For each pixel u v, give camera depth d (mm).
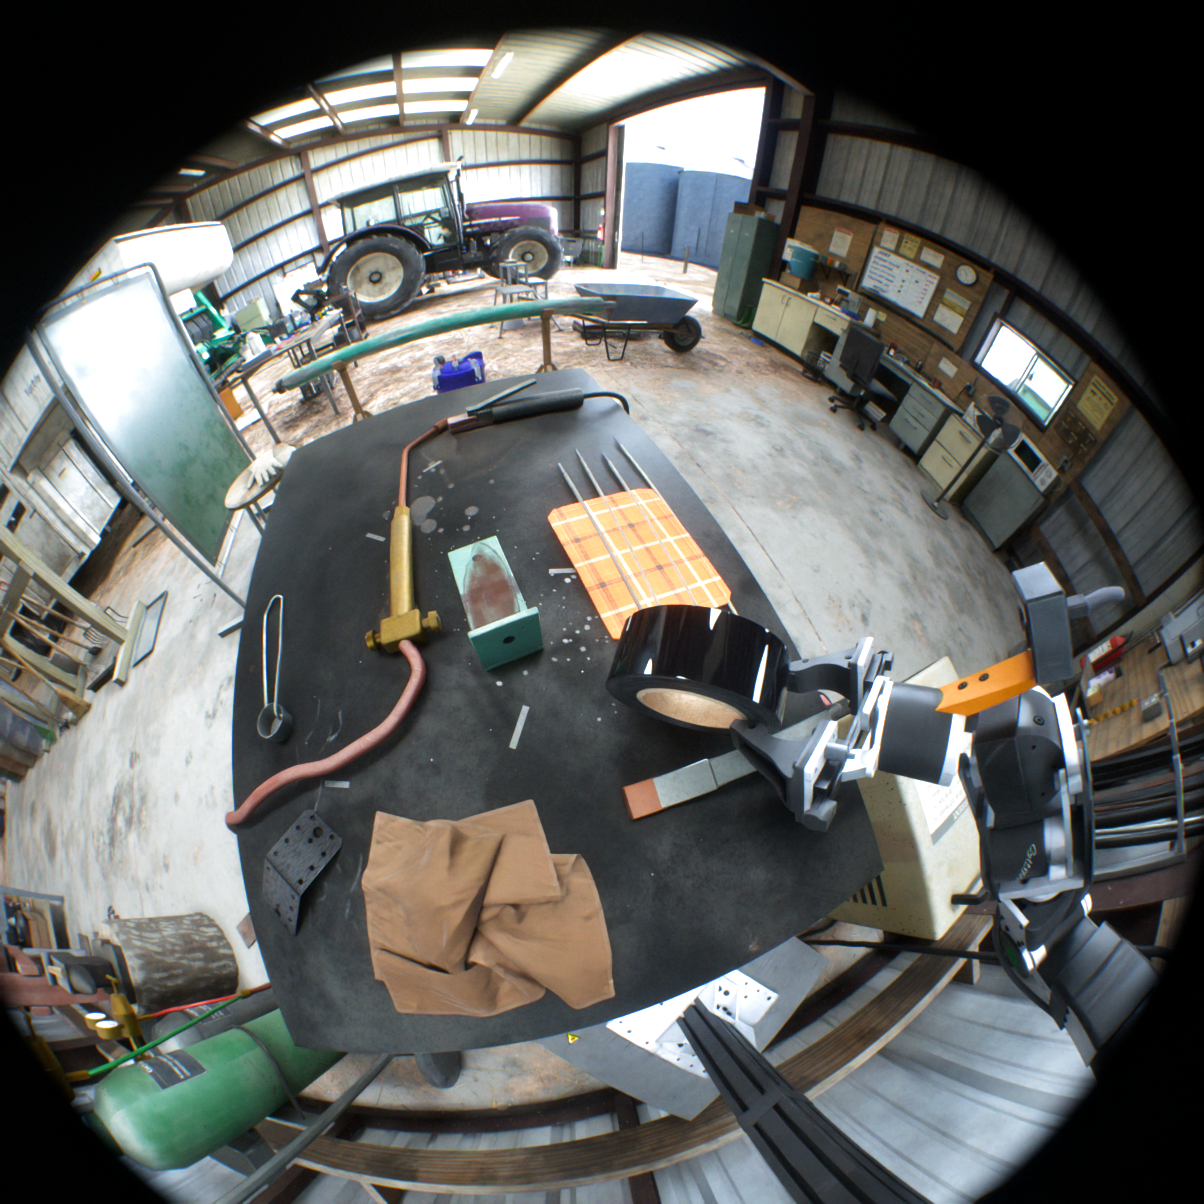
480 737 322
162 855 885
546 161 2837
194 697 1185
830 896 263
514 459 470
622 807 300
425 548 405
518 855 279
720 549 407
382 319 3710
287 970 224
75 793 872
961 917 525
